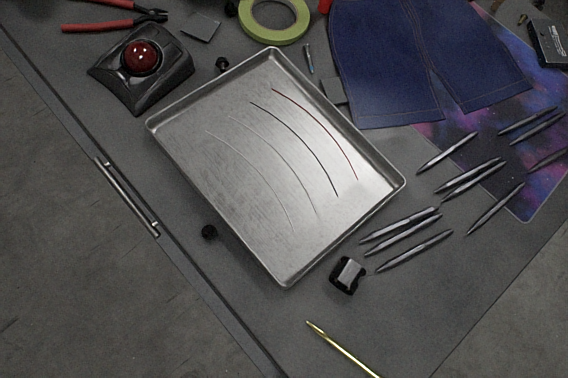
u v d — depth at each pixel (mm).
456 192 678
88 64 676
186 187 625
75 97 652
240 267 594
